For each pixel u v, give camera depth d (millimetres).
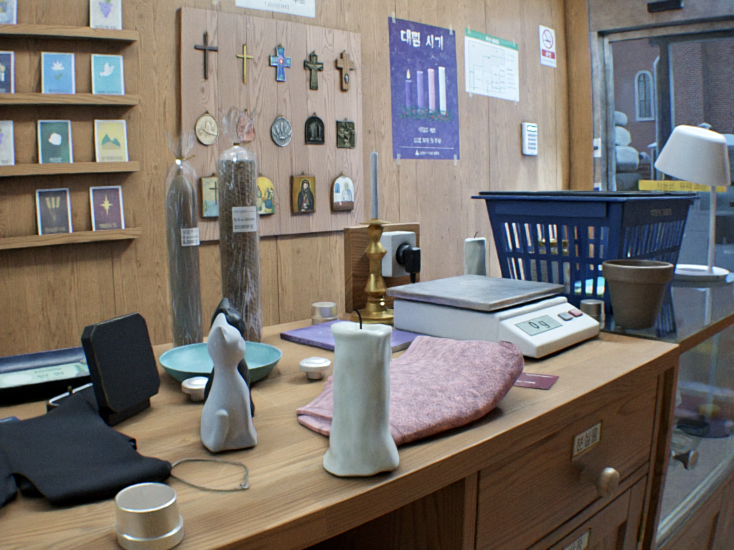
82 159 1787
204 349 808
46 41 1672
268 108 2169
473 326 842
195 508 425
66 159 1739
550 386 677
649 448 832
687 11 2801
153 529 363
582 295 1083
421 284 972
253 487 460
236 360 525
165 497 380
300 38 2225
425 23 2645
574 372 727
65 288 1787
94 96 1743
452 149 2811
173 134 1969
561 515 682
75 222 1791
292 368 781
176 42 1940
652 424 829
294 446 538
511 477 604
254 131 2134
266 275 2243
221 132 2061
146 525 361
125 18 1820
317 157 2321
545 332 812
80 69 1750
